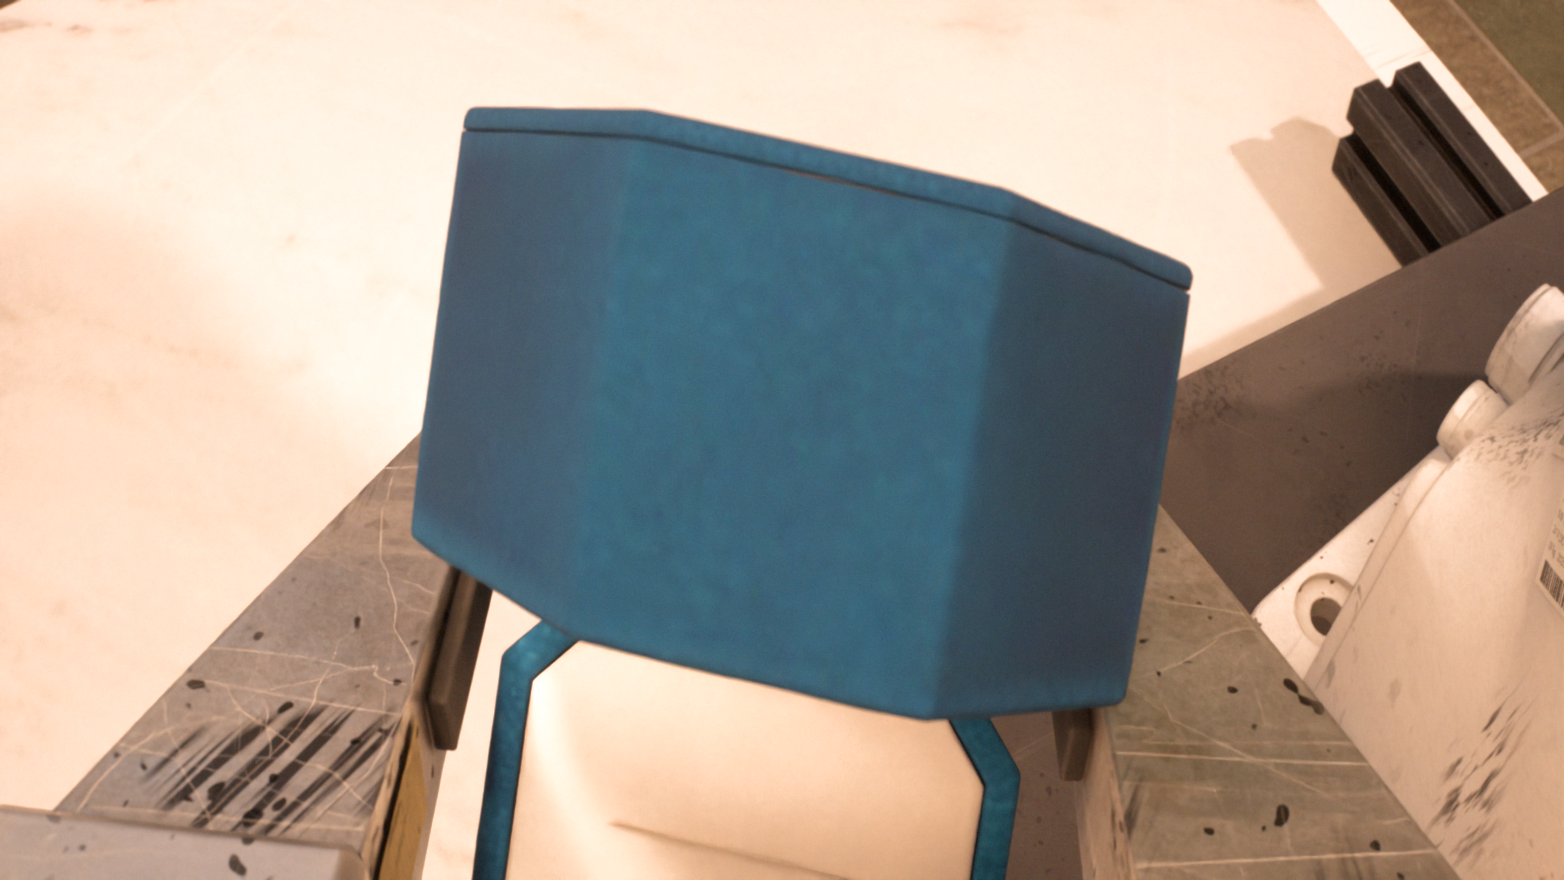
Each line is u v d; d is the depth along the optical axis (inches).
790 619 2.81
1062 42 17.70
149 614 14.17
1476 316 13.26
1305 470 12.48
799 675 2.82
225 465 15.11
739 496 2.80
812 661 2.81
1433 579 8.24
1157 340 3.21
